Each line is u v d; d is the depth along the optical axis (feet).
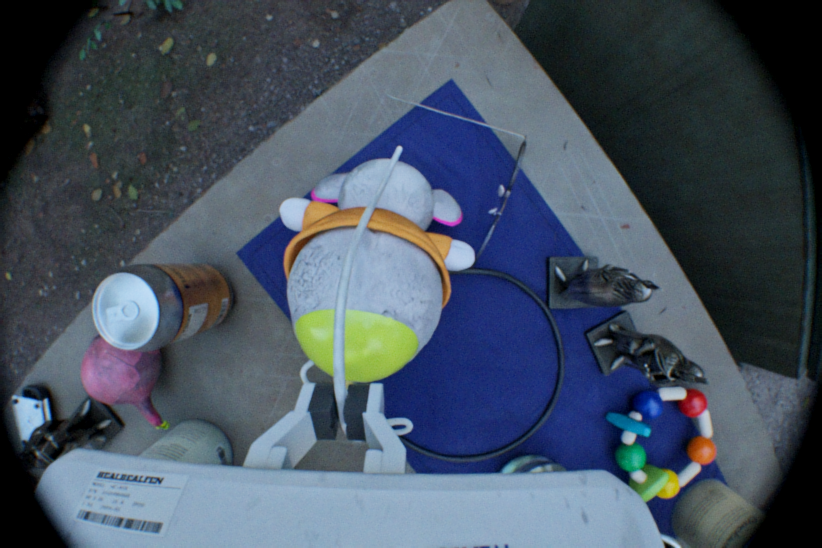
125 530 0.301
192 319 0.932
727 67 0.953
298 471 0.370
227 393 1.228
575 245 1.214
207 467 0.369
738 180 1.200
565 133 1.190
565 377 1.246
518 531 0.311
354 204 0.946
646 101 1.352
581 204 1.208
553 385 1.247
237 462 1.247
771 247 1.233
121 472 0.353
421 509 0.332
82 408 1.191
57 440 1.001
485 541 0.305
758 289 1.426
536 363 1.240
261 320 1.213
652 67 1.216
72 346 1.204
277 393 1.232
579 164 1.199
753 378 4.548
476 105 1.178
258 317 1.212
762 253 1.294
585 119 1.758
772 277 1.311
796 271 1.170
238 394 1.229
